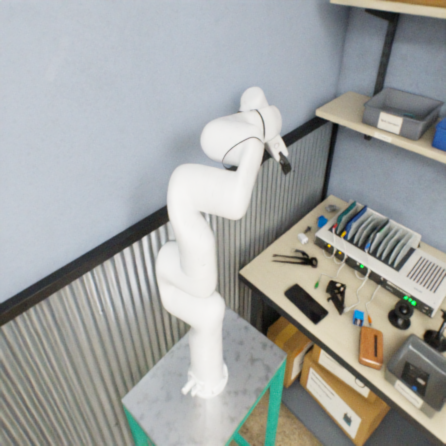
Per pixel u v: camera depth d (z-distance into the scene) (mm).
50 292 864
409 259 1354
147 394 1029
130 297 1089
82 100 777
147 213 1039
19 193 756
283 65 1231
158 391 1035
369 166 1583
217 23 960
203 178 709
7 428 943
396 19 1268
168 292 890
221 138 749
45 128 744
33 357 918
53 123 752
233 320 1209
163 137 975
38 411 1001
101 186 893
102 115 824
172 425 964
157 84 898
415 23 1244
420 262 1341
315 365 1633
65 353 988
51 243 854
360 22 1383
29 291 841
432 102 1243
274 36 1142
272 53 1166
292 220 1686
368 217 1501
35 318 876
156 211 1056
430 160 1376
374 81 1427
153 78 883
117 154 892
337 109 1358
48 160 774
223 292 1477
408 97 1294
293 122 1412
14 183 741
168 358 1112
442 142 1089
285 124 1377
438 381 1053
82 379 1083
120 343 1136
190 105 1001
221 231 1303
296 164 1521
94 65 767
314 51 1331
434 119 1217
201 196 709
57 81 726
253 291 1375
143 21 809
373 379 1067
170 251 828
